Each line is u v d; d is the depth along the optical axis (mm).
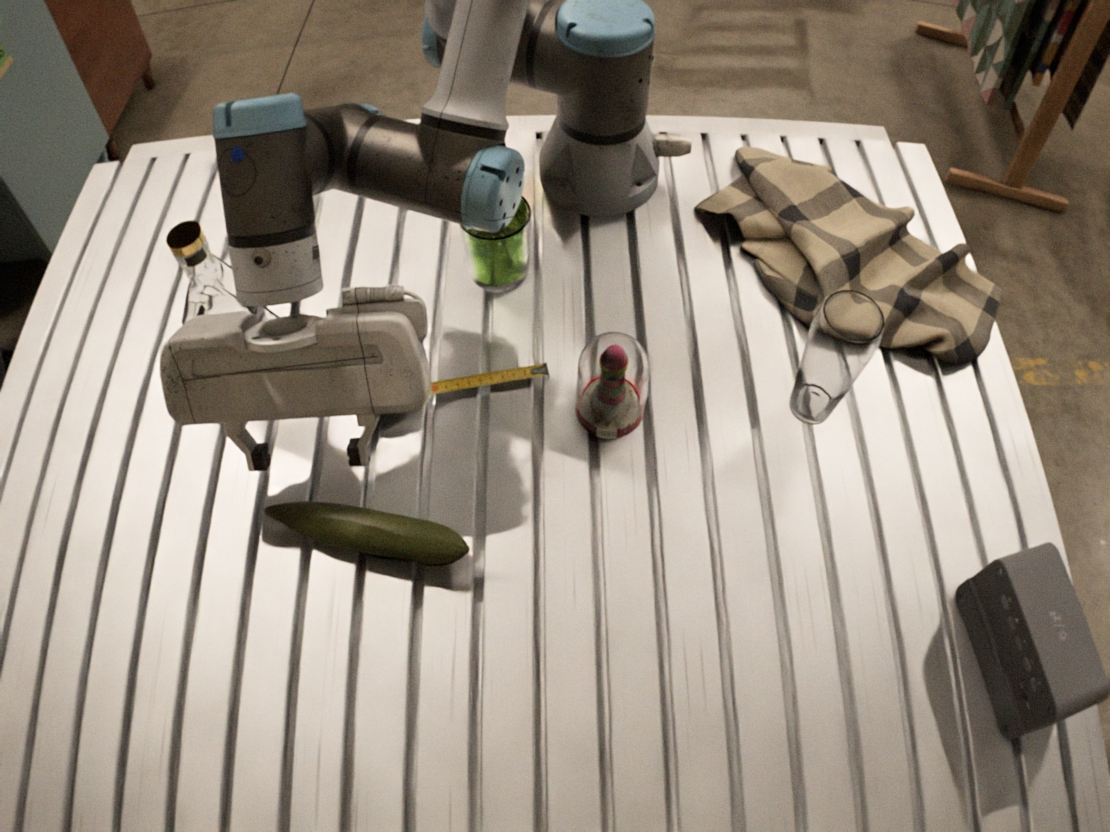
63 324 748
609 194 793
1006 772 538
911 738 564
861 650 593
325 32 2335
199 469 666
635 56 675
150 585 623
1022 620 524
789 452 682
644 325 749
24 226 1603
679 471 672
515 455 678
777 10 2421
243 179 482
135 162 872
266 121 471
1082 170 2087
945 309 731
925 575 624
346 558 629
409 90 2165
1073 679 495
